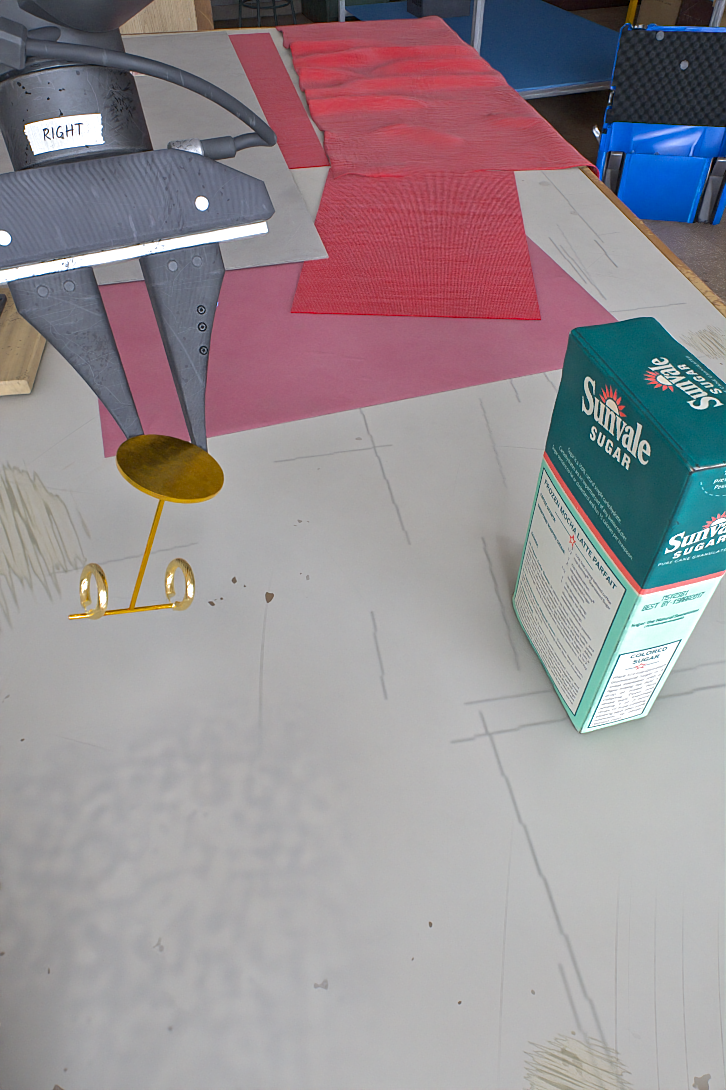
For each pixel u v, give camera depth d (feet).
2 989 0.945
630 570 0.925
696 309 2.111
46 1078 0.881
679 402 0.837
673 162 8.847
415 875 1.039
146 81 3.629
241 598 1.387
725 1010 0.925
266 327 2.052
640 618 0.958
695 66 9.093
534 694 1.240
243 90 3.517
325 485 1.603
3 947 0.979
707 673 1.267
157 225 1.008
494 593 1.392
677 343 0.930
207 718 1.212
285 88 3.563
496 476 1.621
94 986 0.947
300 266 2.300
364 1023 0.917
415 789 1.127
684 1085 0.873
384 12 14.198
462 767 1.151
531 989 0.942
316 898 1.019
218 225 1.040
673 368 0.883
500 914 1.004
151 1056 0.895
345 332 2.032
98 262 1.034
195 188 1.011
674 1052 0.895
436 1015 0.923
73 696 1.242
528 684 1.254
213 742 1.180
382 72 3.704
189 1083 0.877
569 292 2.178
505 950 0.973
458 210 2.571
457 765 1.153
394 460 1.660
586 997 0.936
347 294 2.168
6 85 0.900
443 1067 0.886
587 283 2.220
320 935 0.987
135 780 1.137
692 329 2.036
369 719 1.210
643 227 2.488
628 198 9.278
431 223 2.500
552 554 1.125
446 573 1.427
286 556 1.460
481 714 1.215
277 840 1.074
